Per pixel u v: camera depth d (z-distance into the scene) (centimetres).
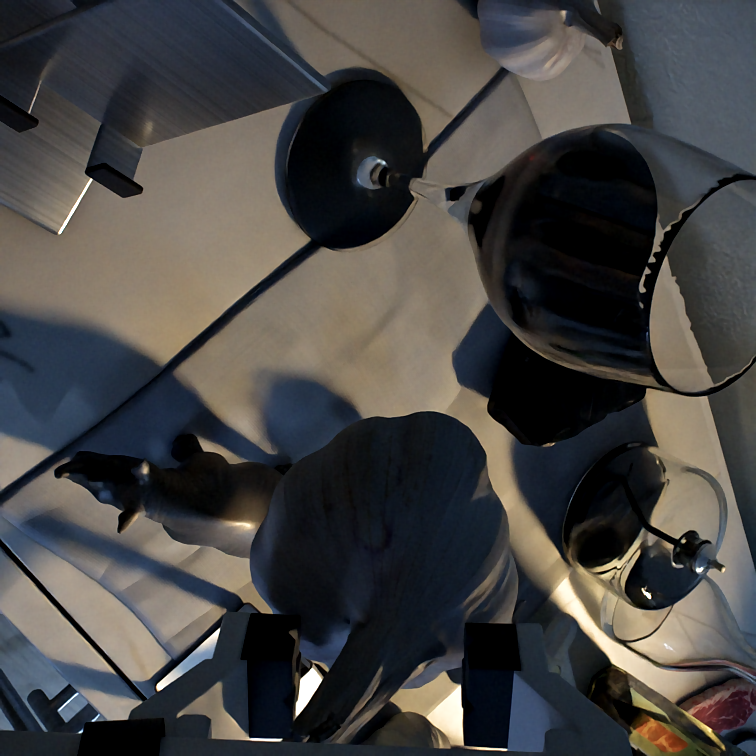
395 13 50.2
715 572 82.3
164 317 48.7
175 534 47.6
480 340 60.2
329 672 21.5
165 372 49.6
